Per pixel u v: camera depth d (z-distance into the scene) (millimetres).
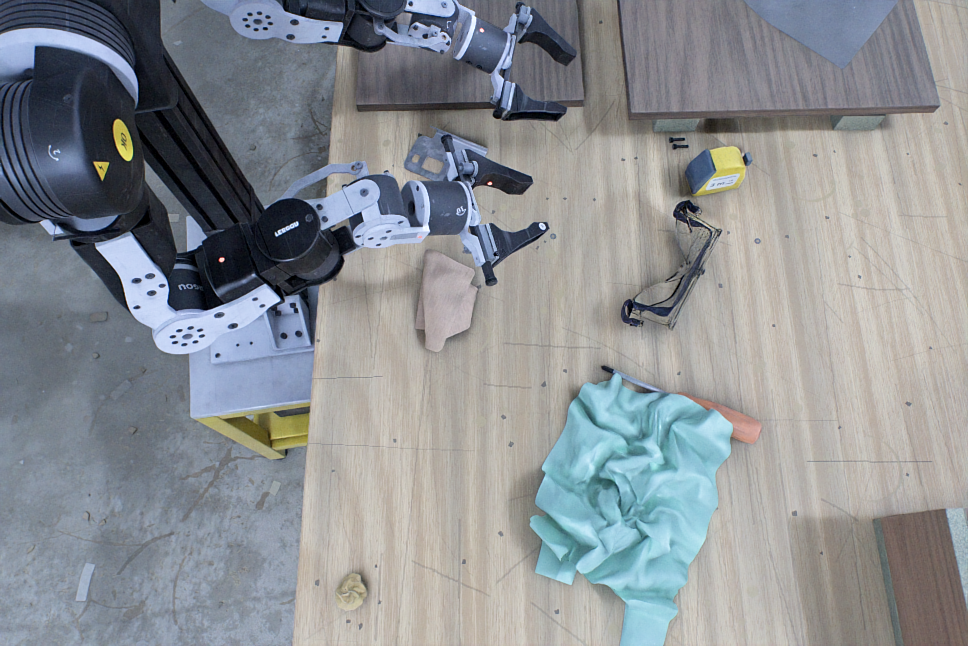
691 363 956
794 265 1000
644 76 1014
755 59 1023
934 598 769
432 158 1056
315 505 899
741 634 850
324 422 932
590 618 856
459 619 856
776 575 871
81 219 579
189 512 1598
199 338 722
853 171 1047
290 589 1546
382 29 862
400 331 971
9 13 522
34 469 1629
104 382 1693
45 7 524
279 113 1927
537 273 997
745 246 1009
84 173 500
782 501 898
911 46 1029
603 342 965
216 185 841
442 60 1089
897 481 906
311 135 1905
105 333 1731
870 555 878
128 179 542
